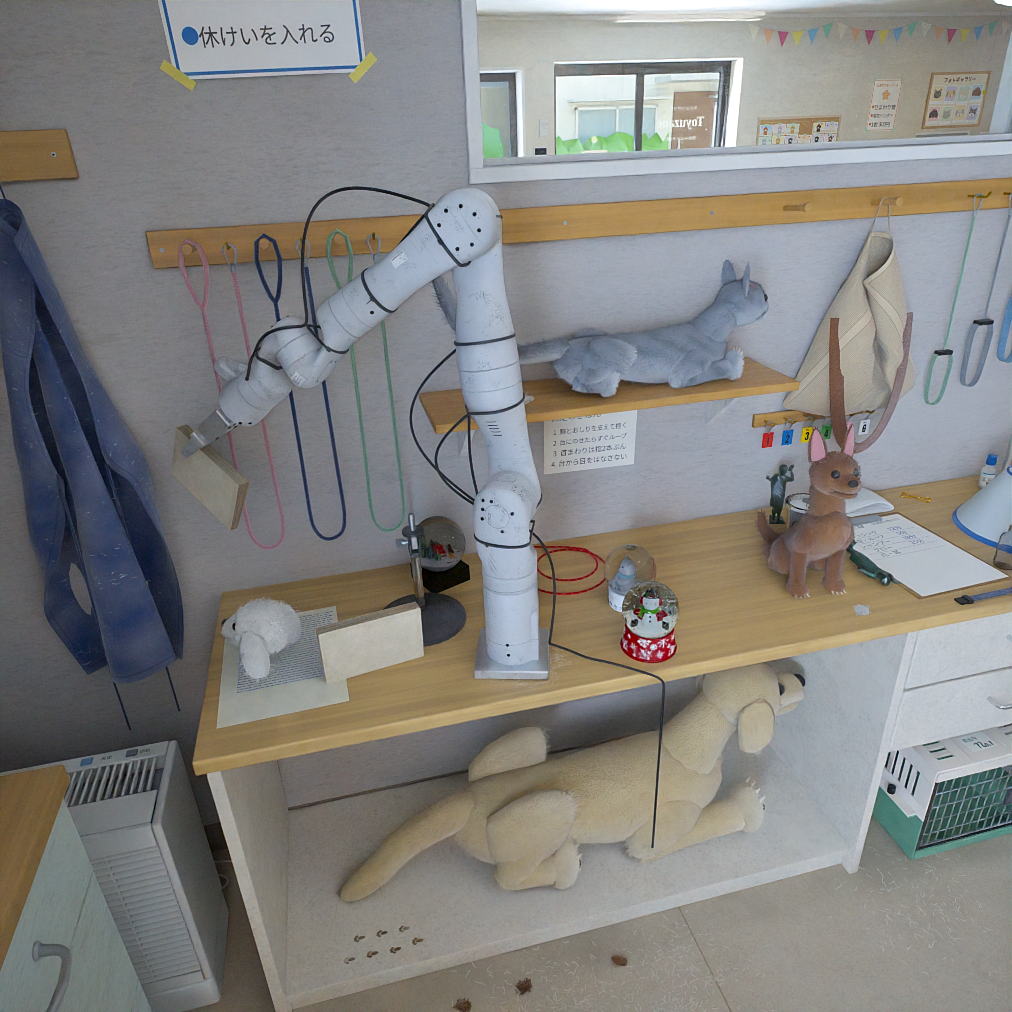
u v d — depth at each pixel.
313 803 1.859
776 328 1.610
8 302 1.186
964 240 1.629
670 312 1.535
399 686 1.261
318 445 1.475
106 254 1.248
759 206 1.466
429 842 1.569
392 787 1.899
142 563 1.490
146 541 1.469
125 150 1.193
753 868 1.650
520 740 1.672
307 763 1.804
